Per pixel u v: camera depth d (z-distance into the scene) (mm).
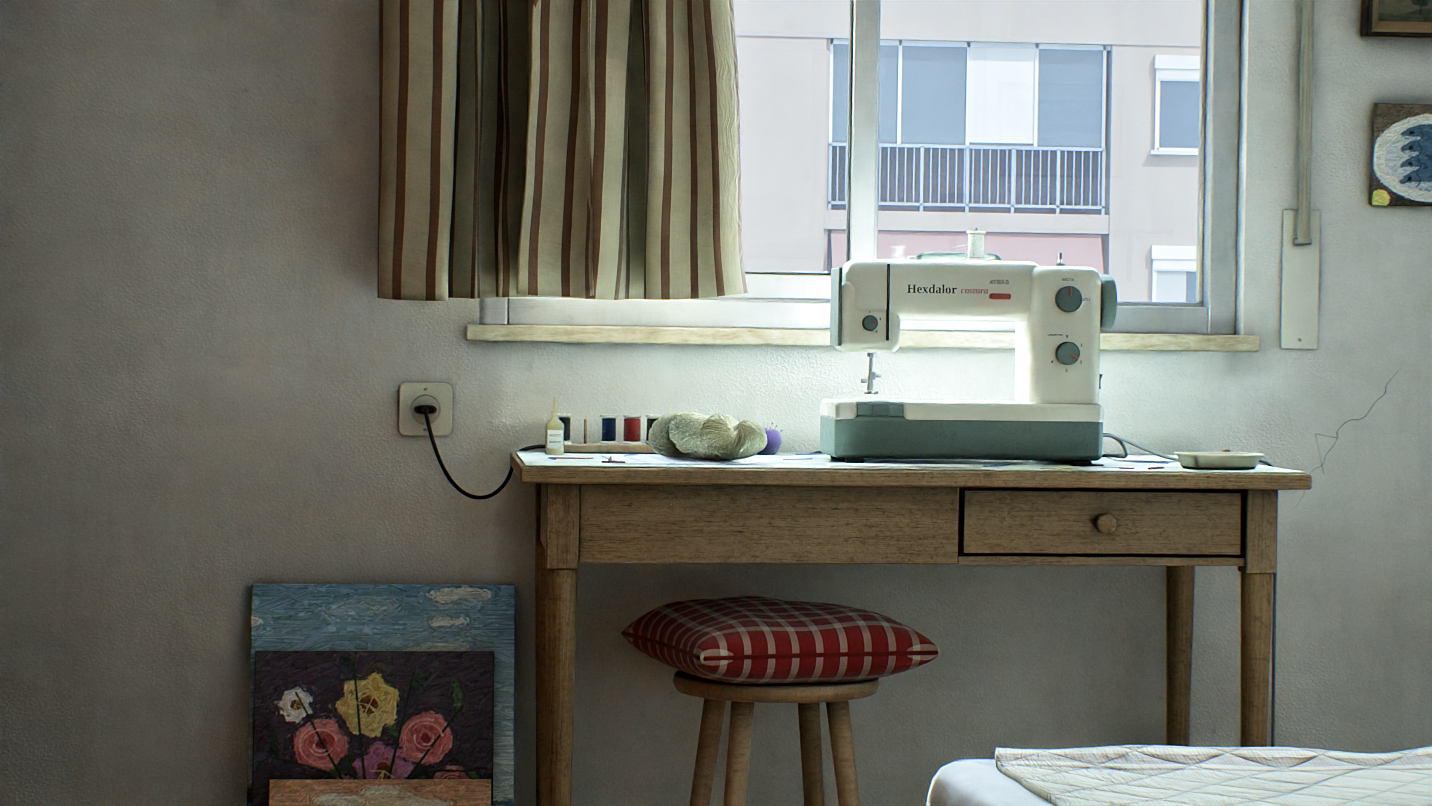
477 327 4465
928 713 4579
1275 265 4615
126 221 4438
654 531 4027
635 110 4457
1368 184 4626
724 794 4132
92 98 4429
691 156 4387
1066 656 4598
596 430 4517
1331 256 4623
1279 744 4636
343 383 4477
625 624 4529
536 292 4314
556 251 4337
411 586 4477
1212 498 4101
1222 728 4626
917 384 4564
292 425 4471
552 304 4546
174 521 4457
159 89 4438
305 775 4394
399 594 4473
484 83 4407
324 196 4466
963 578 4579
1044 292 4207
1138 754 2775
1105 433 4291
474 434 4498
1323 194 4619
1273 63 4606
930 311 4206
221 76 4447
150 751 4463
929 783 4582
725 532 4037
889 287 4196
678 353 4526
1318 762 2779
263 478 4469
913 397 4564
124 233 4439
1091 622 4601
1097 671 4604
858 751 4570
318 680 4420
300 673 4420
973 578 4580
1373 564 4643
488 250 4448
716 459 4132
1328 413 4629
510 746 4450
